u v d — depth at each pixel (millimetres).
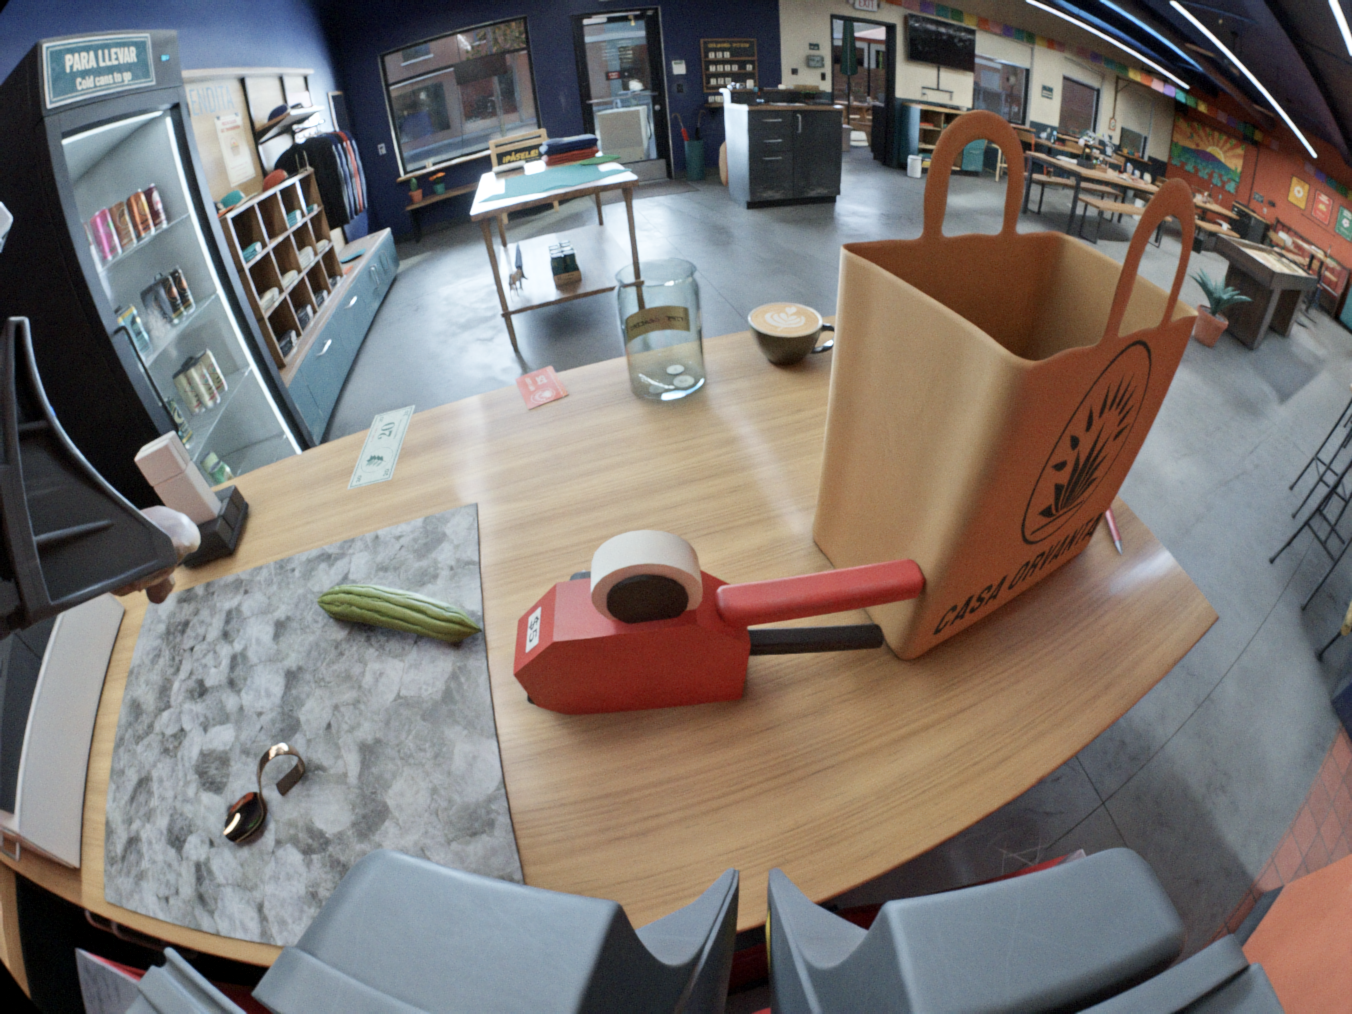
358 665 388
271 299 1889
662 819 306
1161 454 1845
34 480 72
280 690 363
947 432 262
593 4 3870
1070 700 328
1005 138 276
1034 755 304
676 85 4776
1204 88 4577
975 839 959
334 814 288
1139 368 251
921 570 320
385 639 408
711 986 57
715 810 309
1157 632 352
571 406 641
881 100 5874
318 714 350
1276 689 952
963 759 313
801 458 548
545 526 502
